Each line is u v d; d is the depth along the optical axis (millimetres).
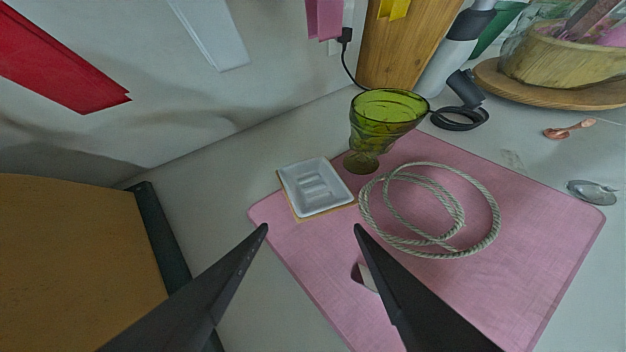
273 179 286
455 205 224
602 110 337
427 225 220
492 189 245
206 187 285
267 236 225
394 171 255
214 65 151
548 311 164
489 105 369
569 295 174
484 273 186
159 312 54
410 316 54
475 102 343
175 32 199
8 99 169
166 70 221
